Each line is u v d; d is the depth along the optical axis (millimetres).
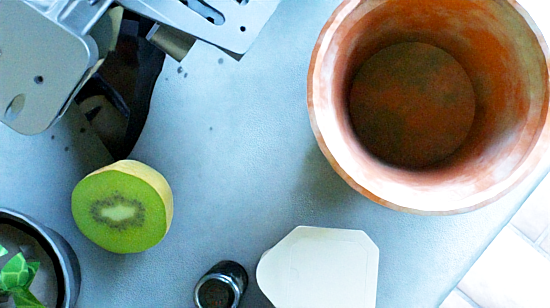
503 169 490
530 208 1464
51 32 392
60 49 393
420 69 573
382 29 539
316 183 580
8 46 392
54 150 586
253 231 579
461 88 572
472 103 571
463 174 517
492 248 1463
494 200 471
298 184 580
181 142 584
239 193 581
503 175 489
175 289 579
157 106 586
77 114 587
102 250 582
